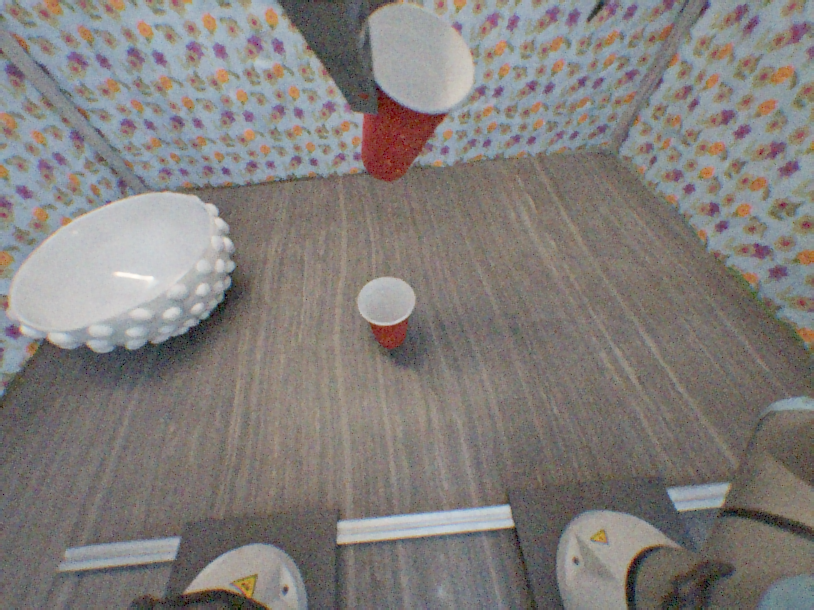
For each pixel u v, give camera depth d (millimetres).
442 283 534
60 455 401
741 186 490
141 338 390
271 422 410
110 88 570
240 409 423
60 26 492
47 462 396
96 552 322
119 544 325
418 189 700
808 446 180
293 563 301
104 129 619
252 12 494
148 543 324
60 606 313
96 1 467
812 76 402
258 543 314
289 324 502
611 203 634
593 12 214
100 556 322
